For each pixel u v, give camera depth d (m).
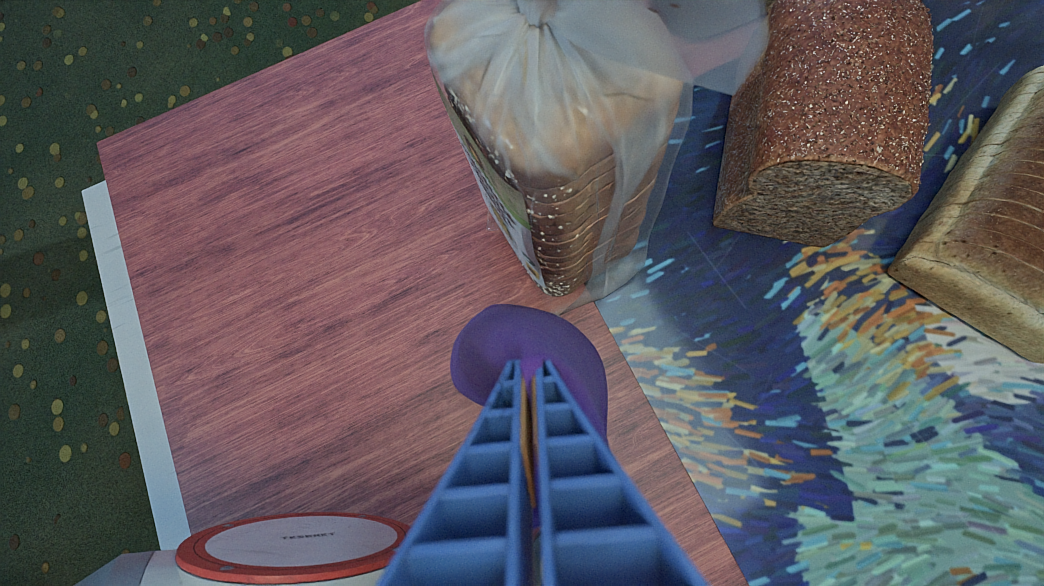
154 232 0.472
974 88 0.450
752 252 0.421
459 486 0.098
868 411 0.379
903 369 0.386
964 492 0.359
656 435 0.387
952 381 0.381
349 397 0.413
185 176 0.487
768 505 0.366
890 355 0.389
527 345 0.138
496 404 0.117
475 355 0.220
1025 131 0.365
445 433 0.399
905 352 0.389
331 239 0.456
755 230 0.417
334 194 0.469
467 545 0.079
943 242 0.360
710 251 0.424
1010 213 0.338
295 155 0.485
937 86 0.453
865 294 0.404
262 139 0.493
